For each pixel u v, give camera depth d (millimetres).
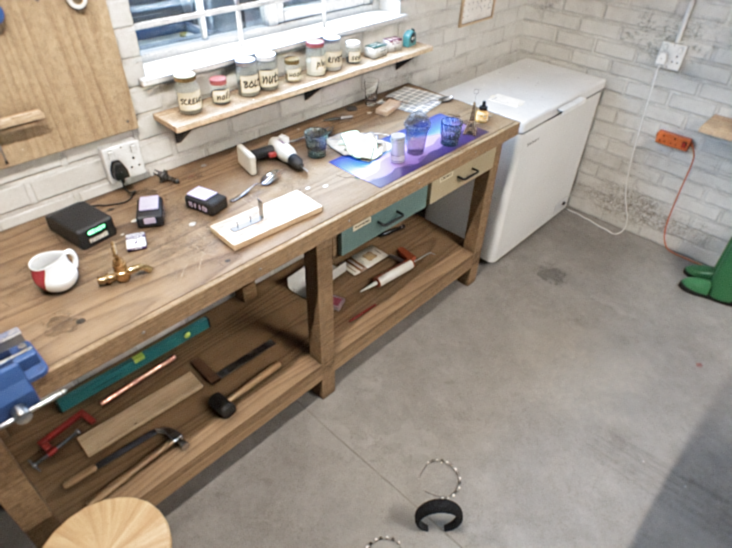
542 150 2664
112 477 1672
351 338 2169
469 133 2124
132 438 1781
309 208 1635
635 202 3124
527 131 2450
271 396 1932
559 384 2296
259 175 1826
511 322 2587
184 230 1559
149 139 1744
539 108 2501
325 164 1902
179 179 1790
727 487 1944
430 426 2112
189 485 1891
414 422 2124
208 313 2259
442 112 2303
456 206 2871
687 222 2970
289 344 2133
